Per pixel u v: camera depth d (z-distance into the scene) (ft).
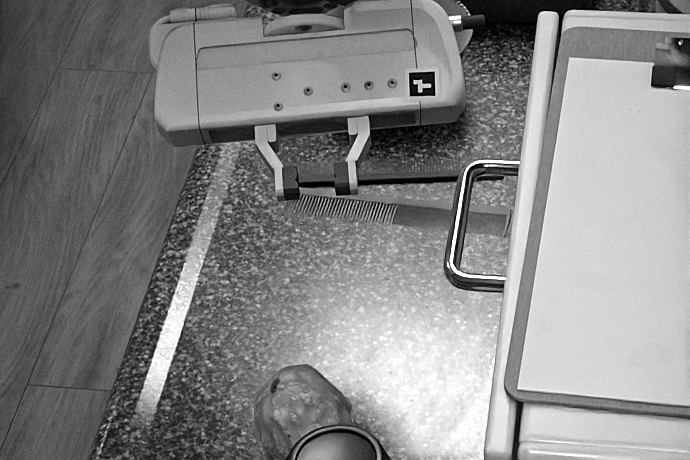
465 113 4.656
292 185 3.518
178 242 4.316
